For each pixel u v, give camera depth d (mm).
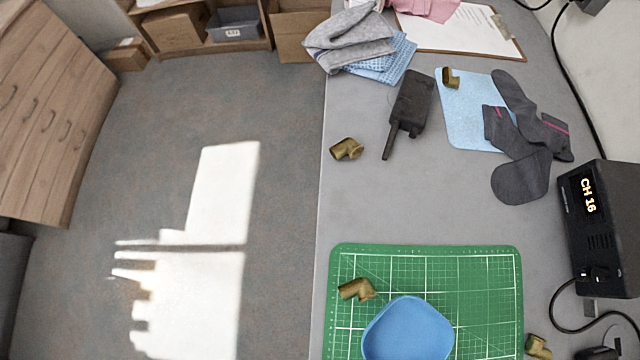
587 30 384
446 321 246
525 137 370
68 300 966
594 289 233
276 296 994
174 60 1520
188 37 1357
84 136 1156
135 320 946
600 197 241
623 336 245
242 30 1343
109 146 1293
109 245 1076
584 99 419
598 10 343
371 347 270
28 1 709
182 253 1063
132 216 1130
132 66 1470
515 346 262
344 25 403
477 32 473
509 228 325
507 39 461
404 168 364
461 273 305
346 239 331
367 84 421
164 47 1417
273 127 1279
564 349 253
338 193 354
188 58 1515
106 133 1331
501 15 511
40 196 920
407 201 346
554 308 277
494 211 335
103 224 1117
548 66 446
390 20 489
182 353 900
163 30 1281
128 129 1329
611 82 347
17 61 733
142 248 1071
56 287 988
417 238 328
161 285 1009
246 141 1256
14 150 777
